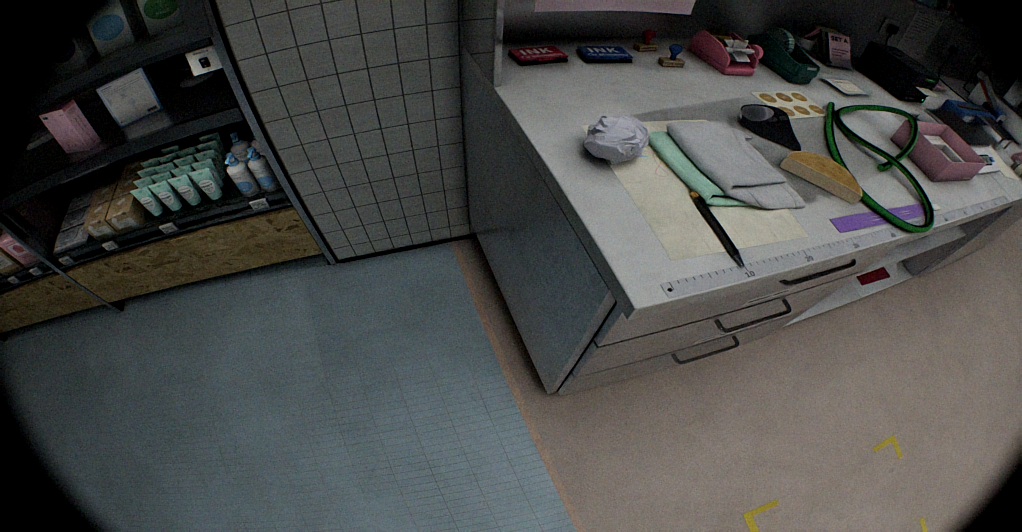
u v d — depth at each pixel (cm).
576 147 63.3
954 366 135.3
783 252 54.5
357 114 94.3
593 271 57.4
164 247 111.9
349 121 95.6
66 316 127.4
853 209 60.6
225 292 141.0
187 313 134.9
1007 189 73.4
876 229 58.6
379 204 127.9
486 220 119.6
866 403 127.3
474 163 110.6
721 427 123.5
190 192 101.2
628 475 114.6
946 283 160.5
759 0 81.0
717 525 104.5
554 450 118.6
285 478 106.8
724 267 52.5
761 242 55.1
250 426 115.0
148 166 101.2
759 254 54.0
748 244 54.8
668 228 55.4
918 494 103.9
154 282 124.9
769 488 111.1
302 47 71.9
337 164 107.6
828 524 101.6
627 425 123.7
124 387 115.4
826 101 80.9
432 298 144.8
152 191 100.0
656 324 69.9
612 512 107.7
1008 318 150.5
